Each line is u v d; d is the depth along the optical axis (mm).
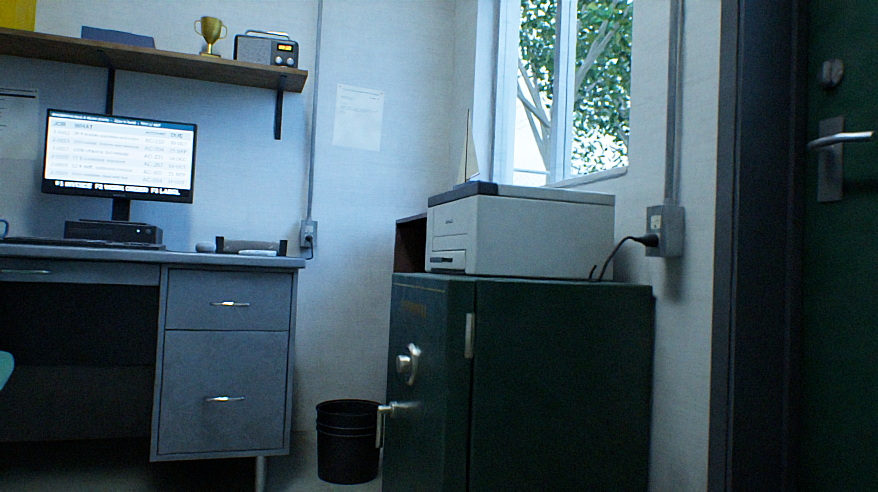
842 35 1156
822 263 1170
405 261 2656
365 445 2024
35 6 2338
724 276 1193
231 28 2573
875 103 1088
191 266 1812
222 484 1962
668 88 1349
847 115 1138
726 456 1168
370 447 2038
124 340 2368
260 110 2603
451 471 1228
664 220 1305
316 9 2686
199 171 2522
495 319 1263
